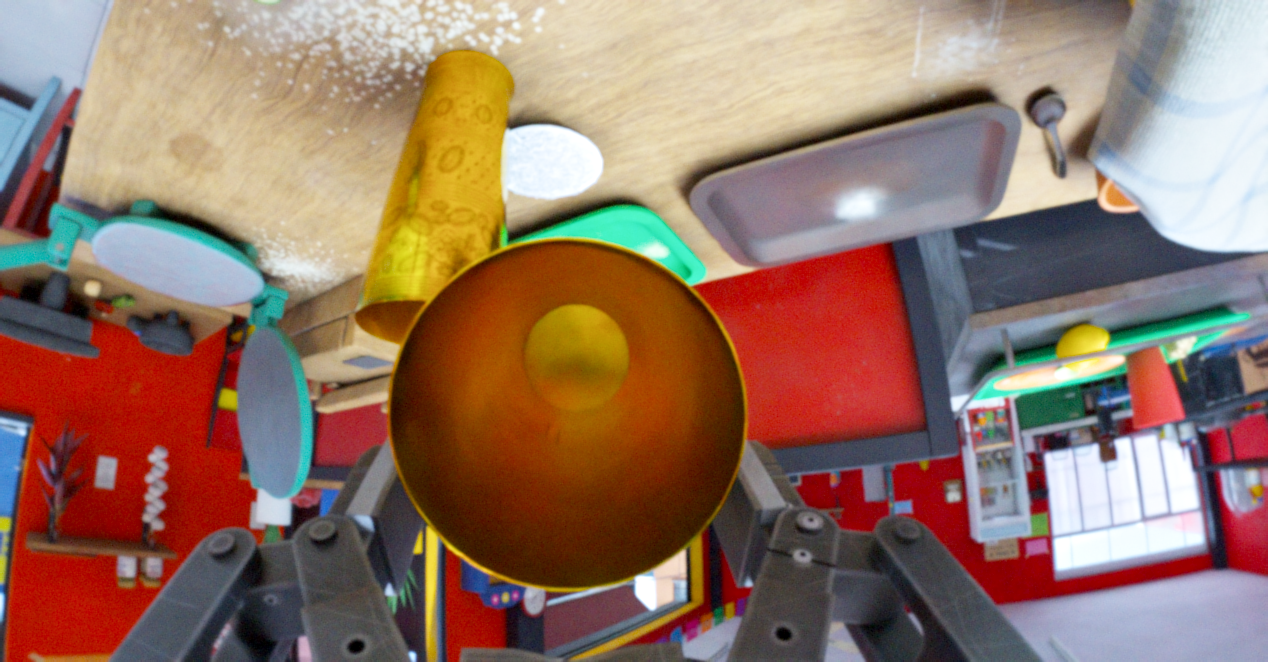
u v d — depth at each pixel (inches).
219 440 67.38
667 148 13.88
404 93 11.30
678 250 18.14
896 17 9.03
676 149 13.92
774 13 9.34
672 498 4.84
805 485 234.03
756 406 22.66
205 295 19.04
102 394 53.02
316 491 44.20
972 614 2.41
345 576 2.67
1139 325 17.33
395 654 2.03
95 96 9.02
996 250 17.88
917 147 13.13
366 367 22.72
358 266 20.22
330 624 2.12
